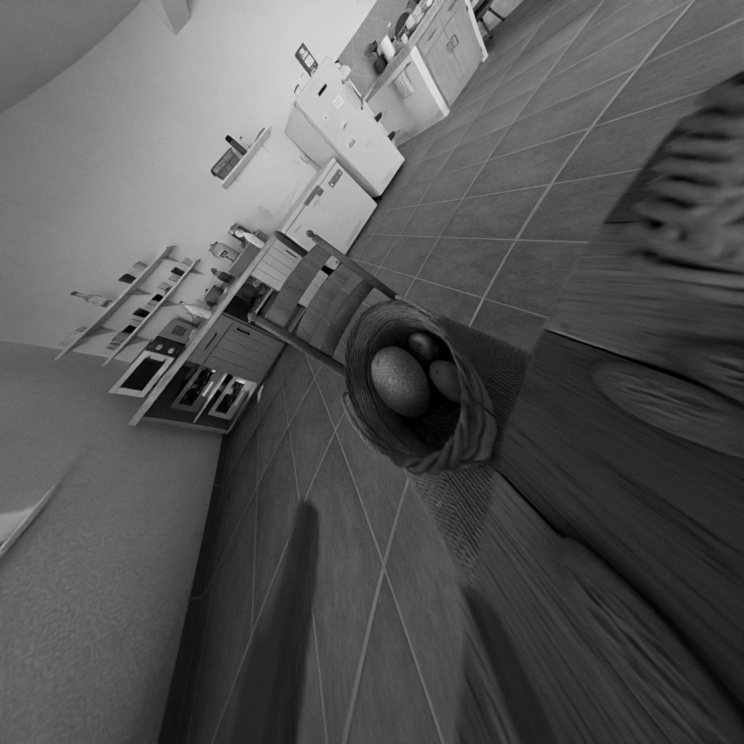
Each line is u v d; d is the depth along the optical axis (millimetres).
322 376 1357
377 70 2705
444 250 1185
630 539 157
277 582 969
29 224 1654
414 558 694
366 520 812
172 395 1784
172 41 1875
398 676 655
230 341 1720
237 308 1932
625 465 166
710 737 136
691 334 177
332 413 1140
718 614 143
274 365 1959
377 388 478
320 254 646
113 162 1774
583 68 1311
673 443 162
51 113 1655
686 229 153
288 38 2243
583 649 157
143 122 1826
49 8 1480
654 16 1225
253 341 1799
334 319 671
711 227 150
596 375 184
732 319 174
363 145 2008
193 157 1974
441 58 2148
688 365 169
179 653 1130
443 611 631
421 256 1293
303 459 1137
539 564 171
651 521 156
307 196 1851
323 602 822
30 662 997
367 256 1792
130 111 1794
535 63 1672
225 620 1086
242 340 1759
